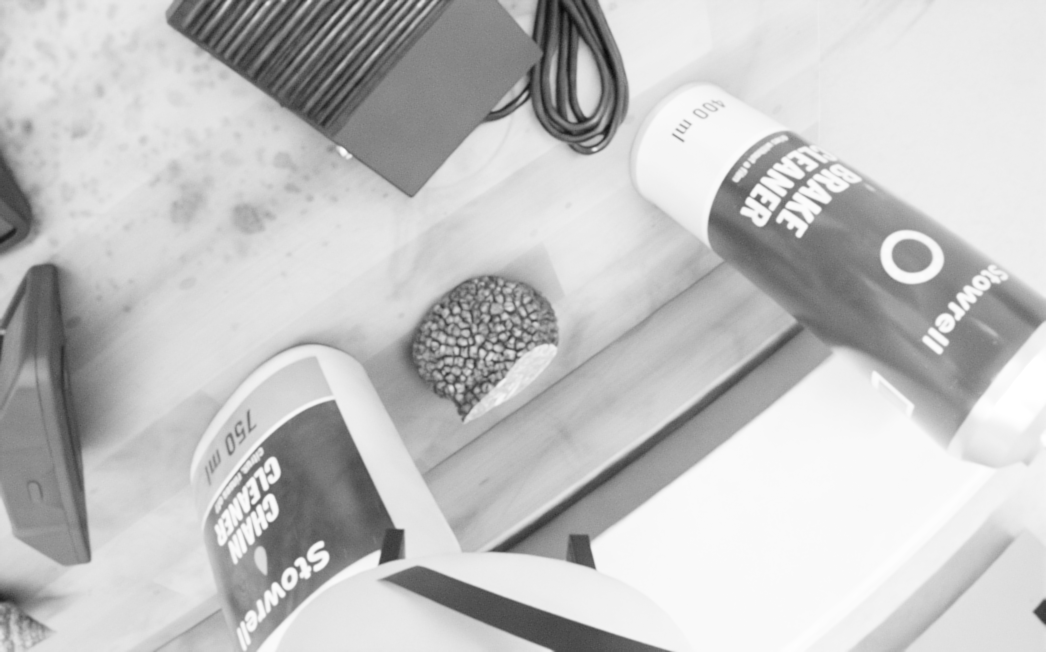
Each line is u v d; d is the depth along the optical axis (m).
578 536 0.135
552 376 0.366
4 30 0.143
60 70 0.159
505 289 0.267
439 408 0.335
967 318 0.178
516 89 0.243
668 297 0.377
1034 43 0.433
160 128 0.185
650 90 0.275
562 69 0.242
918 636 0.250
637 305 0.366
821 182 0.225
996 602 0.232
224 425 0.251
